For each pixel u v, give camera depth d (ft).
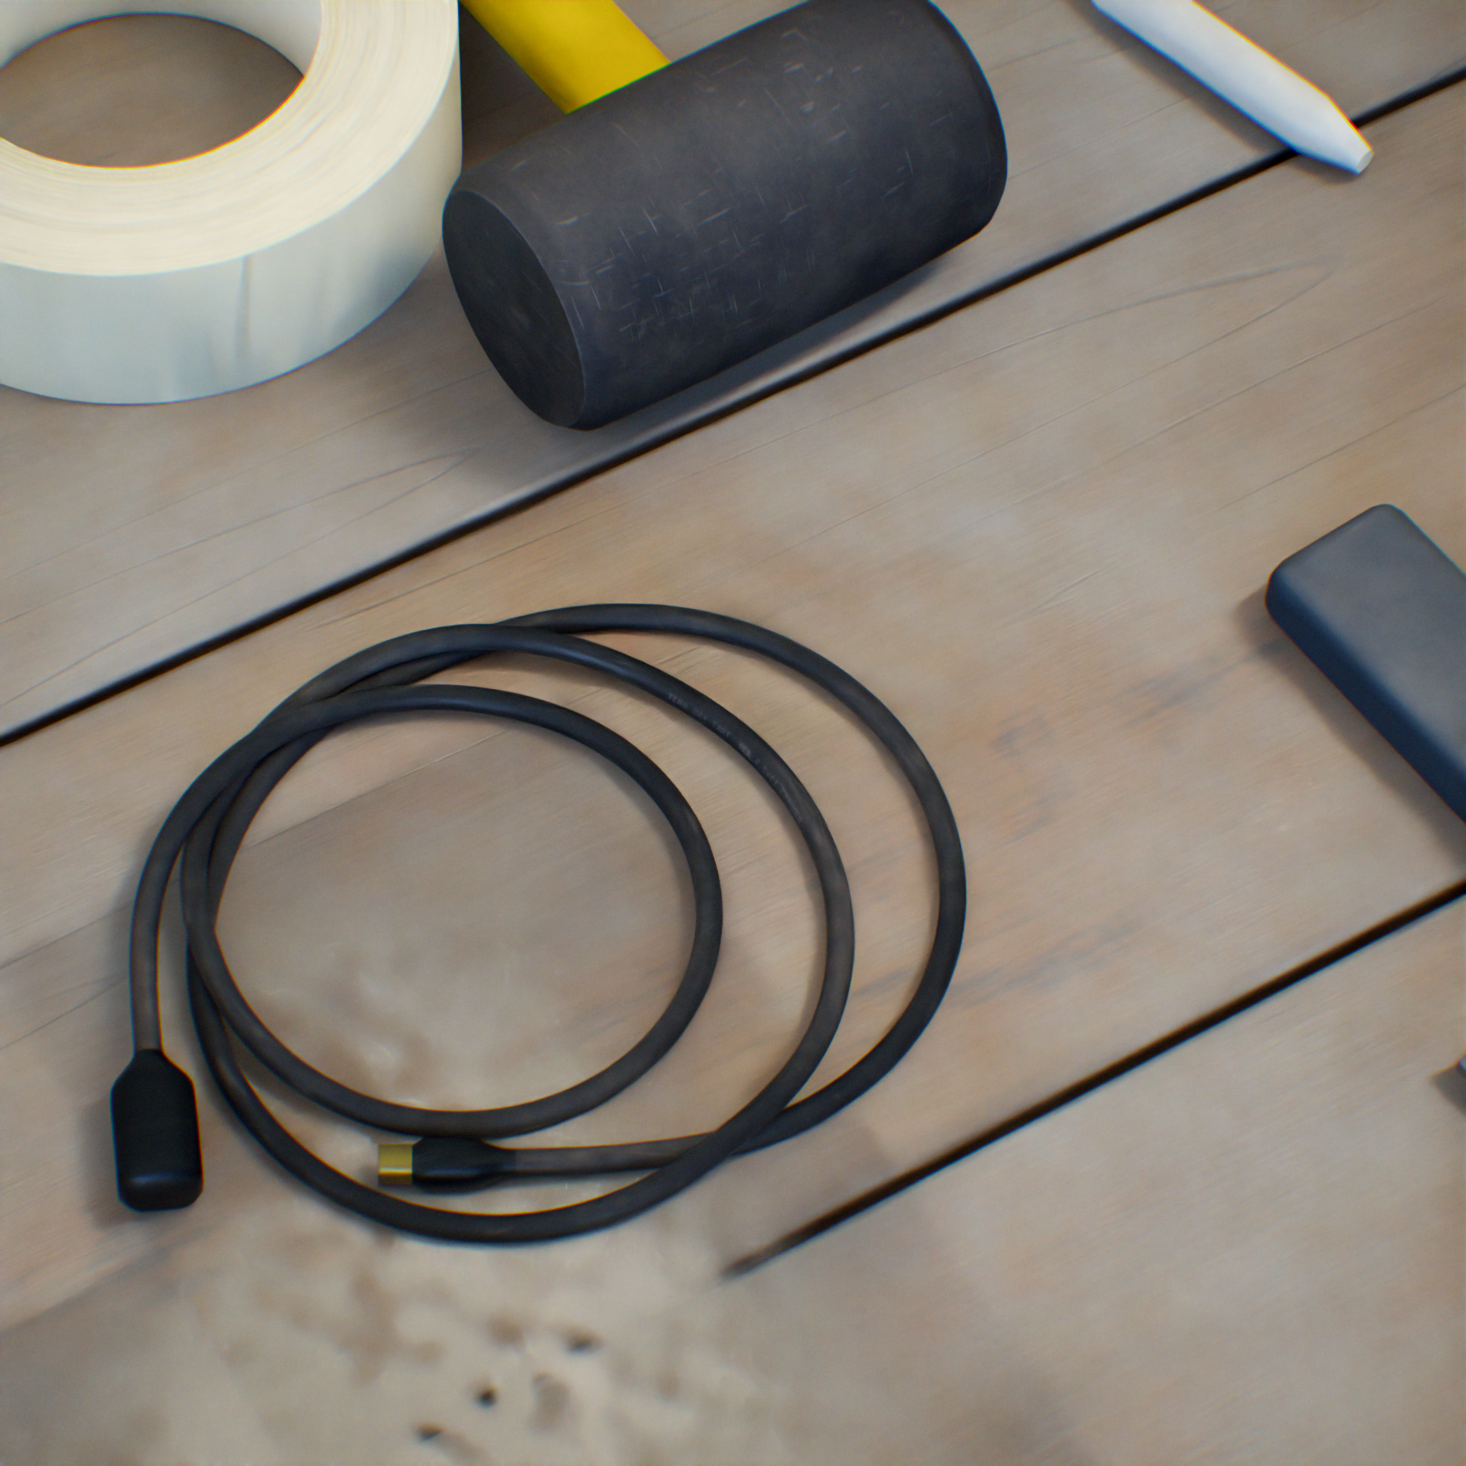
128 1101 2.501
